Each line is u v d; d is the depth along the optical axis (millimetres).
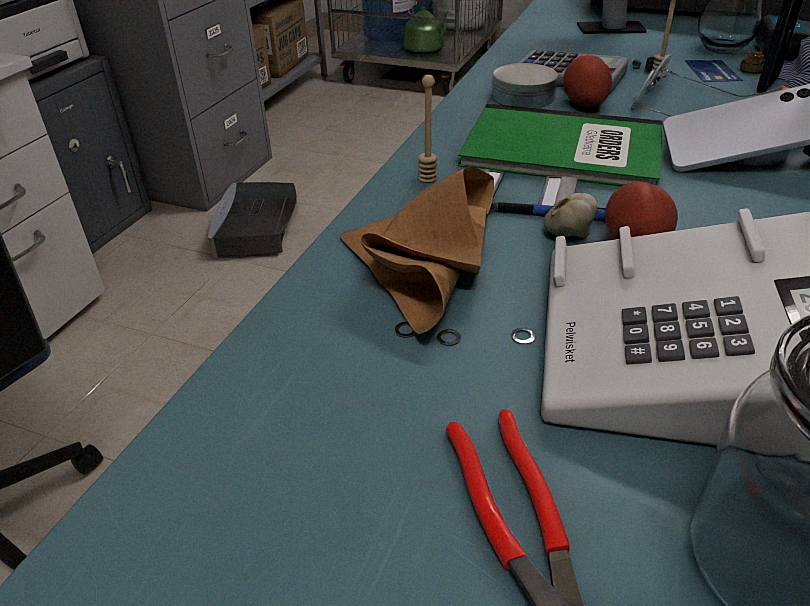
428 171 704
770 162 724
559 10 1217
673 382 415
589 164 707
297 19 3278
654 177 682
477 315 536
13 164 1659
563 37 1093
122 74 2236
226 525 390
